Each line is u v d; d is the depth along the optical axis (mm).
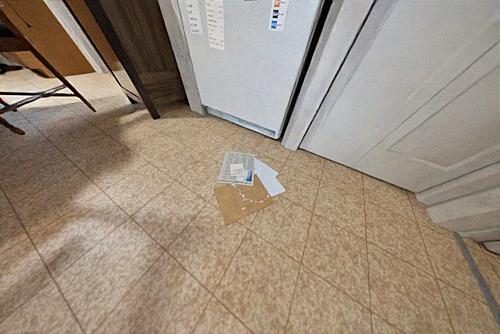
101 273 410
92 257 435
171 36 797
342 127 683
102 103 1155
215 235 506
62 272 406
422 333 373
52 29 1342
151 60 843
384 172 716
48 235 468
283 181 709
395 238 547
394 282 447
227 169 738
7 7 1133
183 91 1098
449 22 365
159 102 998
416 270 475
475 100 426
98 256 438
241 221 549
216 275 427
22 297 366
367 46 462
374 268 471
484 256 524
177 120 1052
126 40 718
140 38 756
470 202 523
